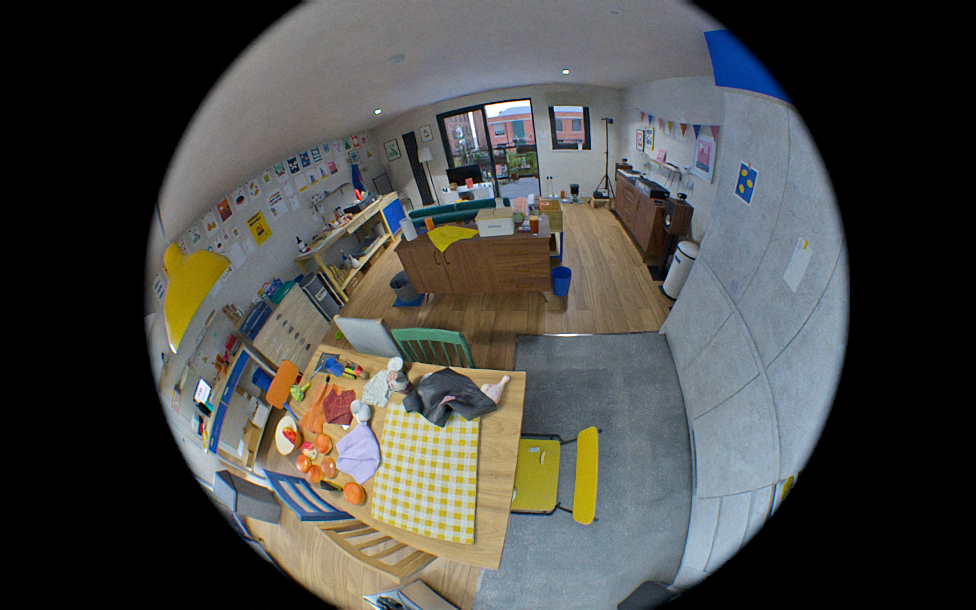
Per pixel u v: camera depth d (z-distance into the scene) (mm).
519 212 1750
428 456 651
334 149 2614
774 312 379
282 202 1898
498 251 1748
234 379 893
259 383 1257
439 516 467
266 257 1776
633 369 1468
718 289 834
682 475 738
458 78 1742
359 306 2608
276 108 489
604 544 570
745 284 595
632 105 2150
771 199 309
